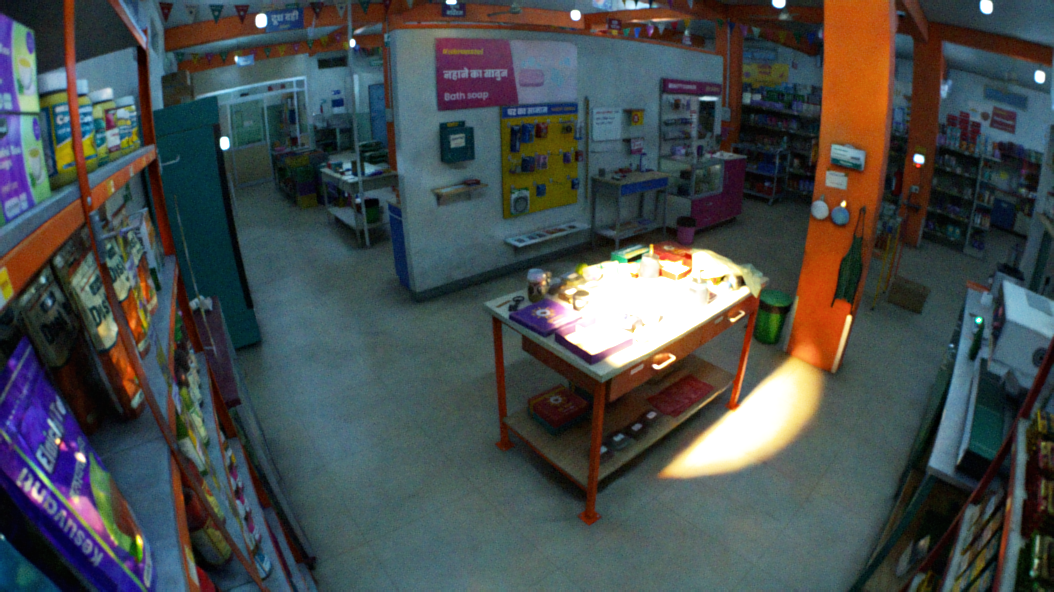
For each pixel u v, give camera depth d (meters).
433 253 4.023
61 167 0.306
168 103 2.450
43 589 0.114
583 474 2.018
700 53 5.428
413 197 3.735
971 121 4.990
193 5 3.161
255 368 3.100
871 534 1.680
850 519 1.796
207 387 0.995
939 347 3.082
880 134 2.243
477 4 7.652
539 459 2.389
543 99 4.190
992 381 1.174
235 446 1.239
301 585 1.145
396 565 1.756
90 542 0.187
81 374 0.391
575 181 4.599
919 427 2.283
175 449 0.431
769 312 3.217
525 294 2.227
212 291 3.029
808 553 1.677
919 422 2.324
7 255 0.142
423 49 3.339
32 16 0.325
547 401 2.352
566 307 2.046
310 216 6.892
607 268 2.442
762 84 11.075
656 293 2.215
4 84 0.154
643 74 4.908
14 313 0.346
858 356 3.092
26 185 0.198
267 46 8.994
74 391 0.372
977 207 5.090
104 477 0.247
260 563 0.819
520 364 3.210
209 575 0.533
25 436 0.166
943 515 1.439
